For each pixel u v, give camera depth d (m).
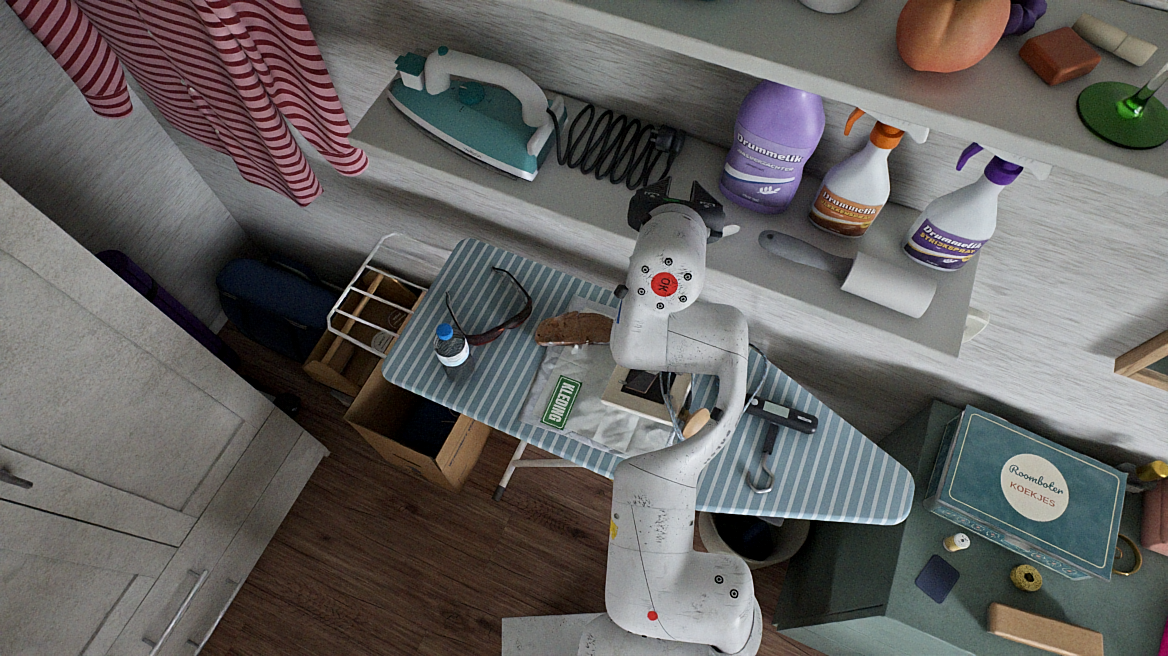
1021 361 1.108
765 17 0.608
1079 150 0.535
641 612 0.626
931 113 0.558
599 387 1.238
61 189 1.586
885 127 0.748
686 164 0.965
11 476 1.005
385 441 1.716
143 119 1.718
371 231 1.775
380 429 1.906
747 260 0.891
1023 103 0.558
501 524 1.968
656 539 0.632
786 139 0.792
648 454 0.665
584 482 2.022
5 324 0.962
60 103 1.511
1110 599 1.125
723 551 1.752
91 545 1.262
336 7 1.082
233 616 1.862
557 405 1.222
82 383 1.120
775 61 0.582
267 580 1.903
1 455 1.023
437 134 0.972
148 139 1.753
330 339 1.931
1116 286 0.896
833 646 1.604
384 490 2.016
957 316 0.851
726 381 0.655
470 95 0.915
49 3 1.130
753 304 1.301
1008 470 1.145
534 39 0.961
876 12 0.609
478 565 1.917
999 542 1.150
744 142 0.831
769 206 0.903
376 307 2.027
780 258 0.892
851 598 1.313
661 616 0.623
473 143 0.937
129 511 1.323
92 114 1.589
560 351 1.272
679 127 0.987
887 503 1.141
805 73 0.577
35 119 1.474
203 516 1.553
